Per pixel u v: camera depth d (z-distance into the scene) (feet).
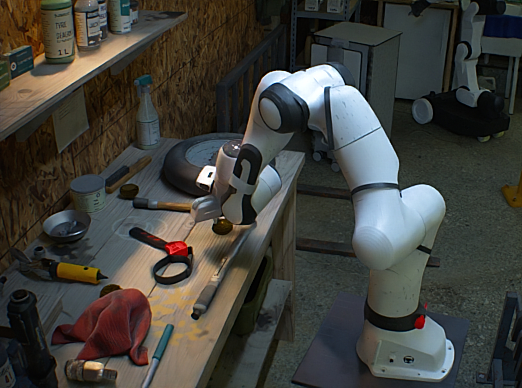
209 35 10.204
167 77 8.684
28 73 4.944
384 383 4.367
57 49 5.108
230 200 4.970
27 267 5.111
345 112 3.944
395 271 4.253
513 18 16.308
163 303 5.003
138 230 5.808
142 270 5.366
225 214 5.063
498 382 7.814
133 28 6.334
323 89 4.139
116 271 5.311
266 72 11.168
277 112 4.026
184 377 4.300
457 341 4.820
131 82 7.544
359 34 13.044
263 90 4.397
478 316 9.715
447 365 4.531
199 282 5.302
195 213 5.547
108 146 7.141
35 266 5.010
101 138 6.939
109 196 6.438
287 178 7.113
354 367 4.489
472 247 11.471
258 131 4.608
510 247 11.556
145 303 4.710
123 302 4.508
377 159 3.972
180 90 9.255
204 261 5.580
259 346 7.193
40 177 5.725
